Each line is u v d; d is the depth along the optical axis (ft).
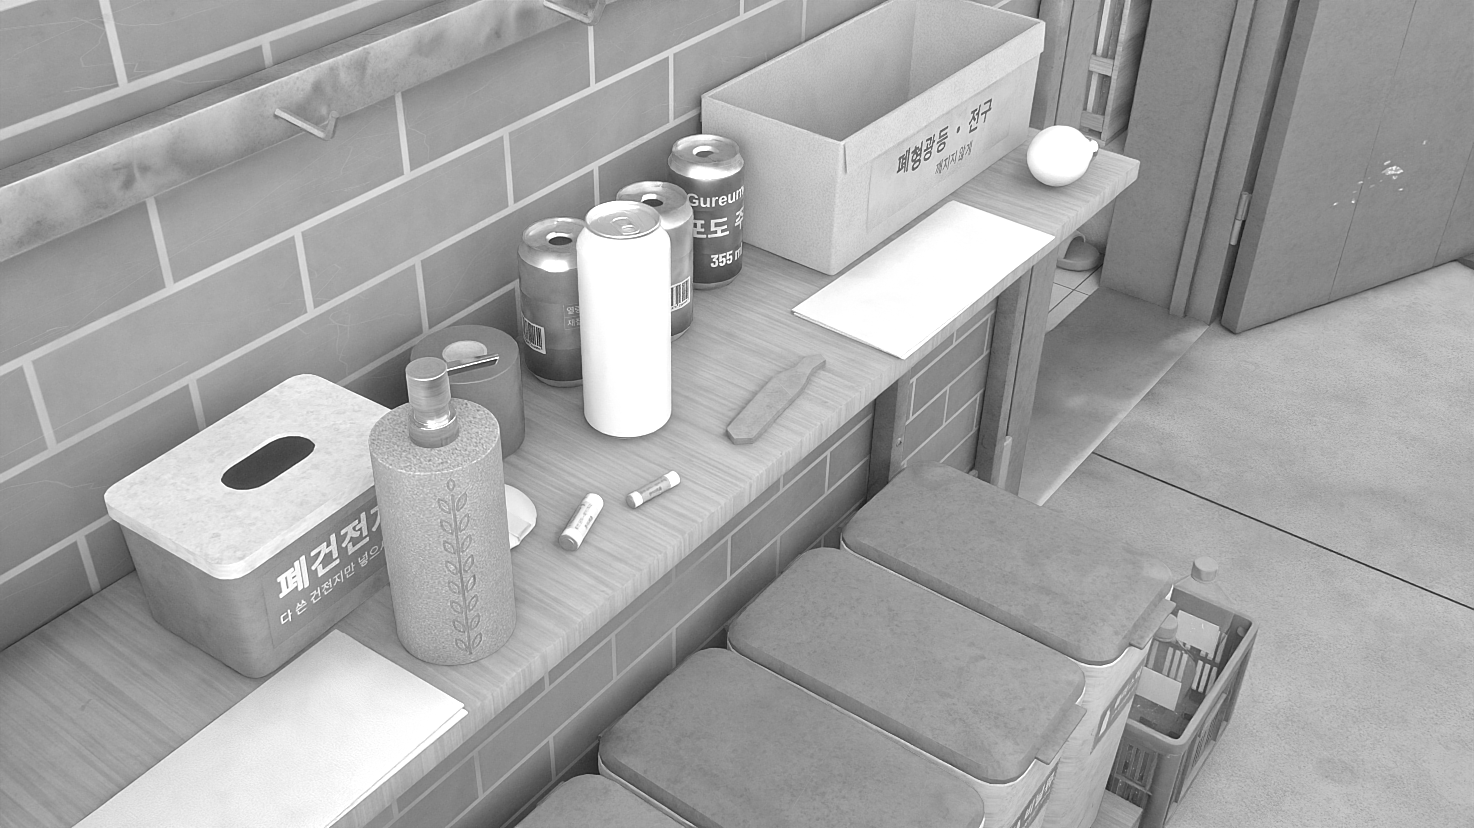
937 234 4.546
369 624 3.148
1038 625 5.356
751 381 3.908
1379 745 7.111
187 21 2.896
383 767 2.822
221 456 3.048
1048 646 5.337
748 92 4.495
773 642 5.248
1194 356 9.811
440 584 2.923
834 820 4.619
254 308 3.296
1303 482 8.747
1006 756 4.854
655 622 5.327
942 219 4.624
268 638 2.964
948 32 5.090
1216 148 9.449
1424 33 9.287
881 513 5.828
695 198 4.081
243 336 3.300
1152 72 9.523
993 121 4.819
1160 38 9.386
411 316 3.715
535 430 3.714
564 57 3.824
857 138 4.140
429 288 3.731
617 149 4.143
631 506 3.474
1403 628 7.766
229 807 2.738
